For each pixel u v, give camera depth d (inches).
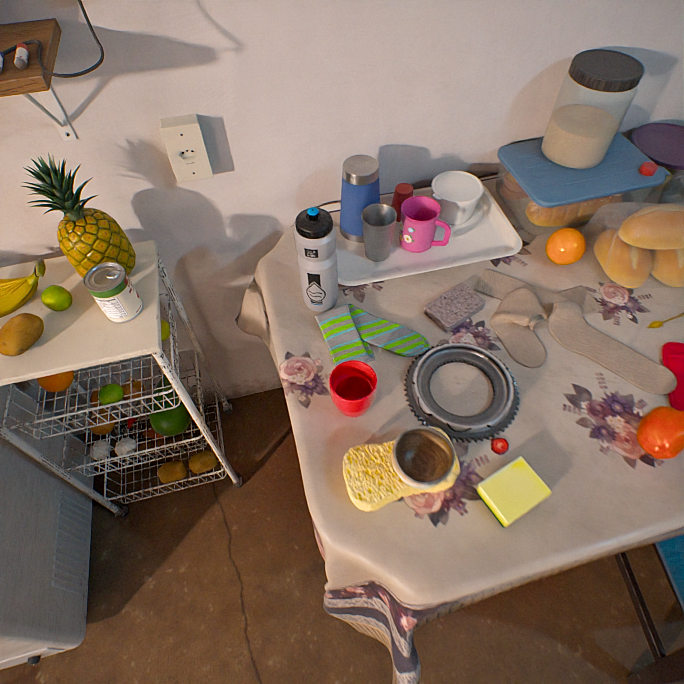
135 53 31.78
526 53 38.91
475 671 50.03
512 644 51.38
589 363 35.12
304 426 32.01
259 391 70.03
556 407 33.05
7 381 33.42
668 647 51.00
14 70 25.12
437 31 35.70
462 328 37.20
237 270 49.75
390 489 28.15
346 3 32.65
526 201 46.10
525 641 51.52
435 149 44.09
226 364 62.53
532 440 31.64
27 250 41.49
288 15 32.33
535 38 38.09
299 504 60.50
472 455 31.09
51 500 49.55
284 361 35.03
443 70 38.24
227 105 36.04
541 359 35.24
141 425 63.11
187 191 40.94
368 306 38.66
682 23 40.37
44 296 35.38
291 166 41.61
